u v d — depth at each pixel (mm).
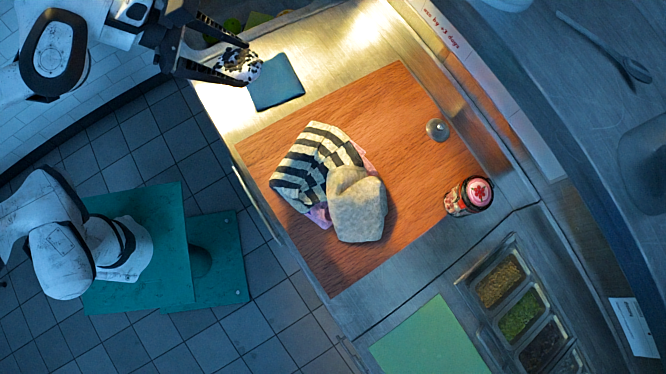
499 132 758
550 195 704
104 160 1601
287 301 1537
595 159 241
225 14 1124
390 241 756
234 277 1524
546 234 749
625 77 282
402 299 724
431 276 747
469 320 727
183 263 836
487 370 696
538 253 799
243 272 1537
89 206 837
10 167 1409
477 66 696
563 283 765
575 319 759
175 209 873
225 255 1548
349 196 685
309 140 746
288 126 804
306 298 1553
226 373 1398
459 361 696
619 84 276
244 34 871
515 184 771
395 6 832
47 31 304
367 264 734
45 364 1246
